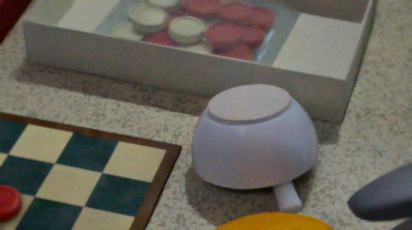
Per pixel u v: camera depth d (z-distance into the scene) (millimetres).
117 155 767
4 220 704
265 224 630
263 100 732
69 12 938
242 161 704
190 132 799
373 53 894
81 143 778
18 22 930
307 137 721
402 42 909
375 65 879
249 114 713
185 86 836
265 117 707
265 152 702
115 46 833
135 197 728
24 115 815
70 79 857
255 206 730
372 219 385
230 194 740
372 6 889
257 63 798
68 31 839
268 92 744
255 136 703
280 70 794
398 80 860
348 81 802
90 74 863
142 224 706
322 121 813
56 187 736
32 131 790
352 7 944
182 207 728
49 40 852
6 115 806
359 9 943
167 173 750
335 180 754
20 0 929
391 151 783
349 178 756
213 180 722
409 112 824
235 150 705
